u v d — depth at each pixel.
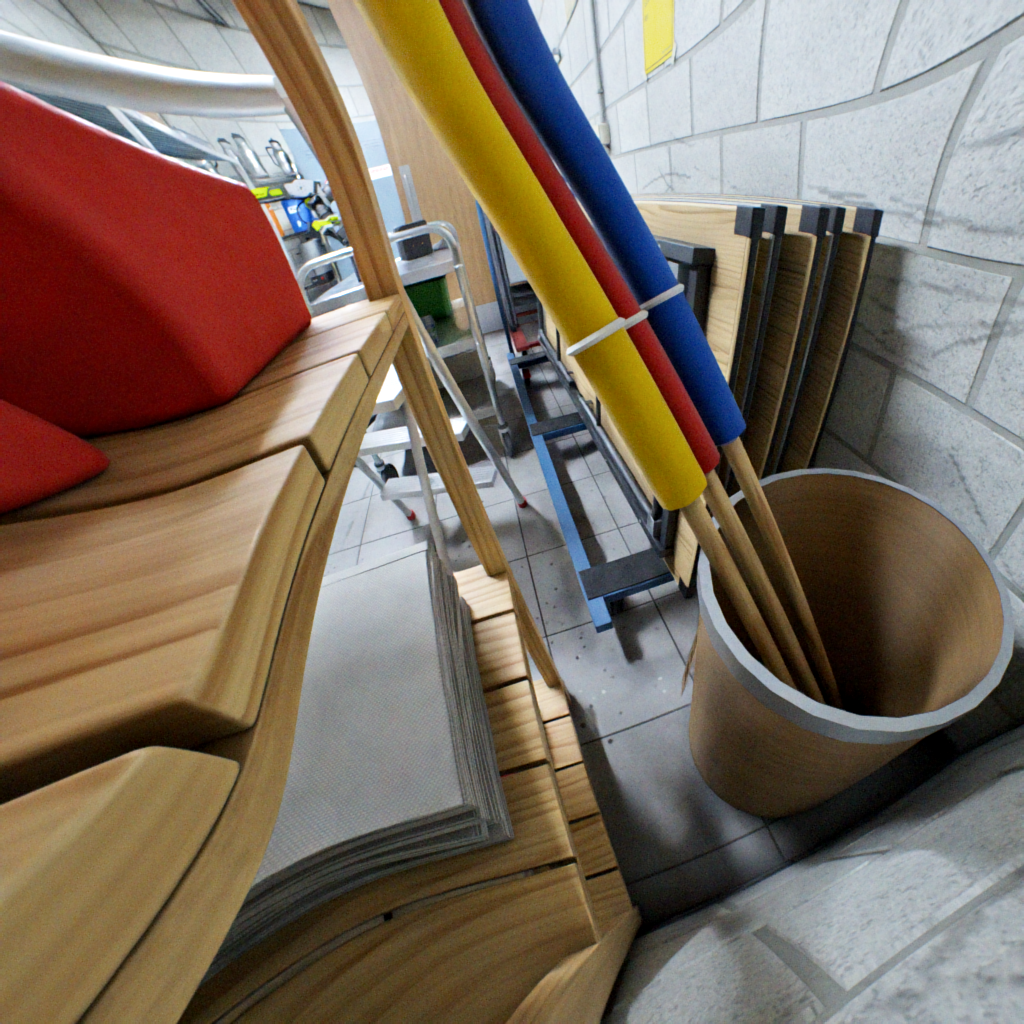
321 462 0.136
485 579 0.564
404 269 1.284
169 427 0.163
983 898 0.164
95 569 0.083
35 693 0.059
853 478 0.549
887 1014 0.130
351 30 1.712
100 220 0.133
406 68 0.232
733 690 0.421
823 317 0.643
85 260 0.130
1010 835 0.200
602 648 1.009
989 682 0.305
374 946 0.258
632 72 1.030
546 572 1.213
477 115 0.249
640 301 0.410
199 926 0.051
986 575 0.404
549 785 0.357
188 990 0.050
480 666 0.462
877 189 0.515
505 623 0.506
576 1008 0.170
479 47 0.280
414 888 0.284
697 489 0.393
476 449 1.771
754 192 0.786
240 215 0.203
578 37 1.296
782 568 0.562
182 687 0.056
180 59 2.696
